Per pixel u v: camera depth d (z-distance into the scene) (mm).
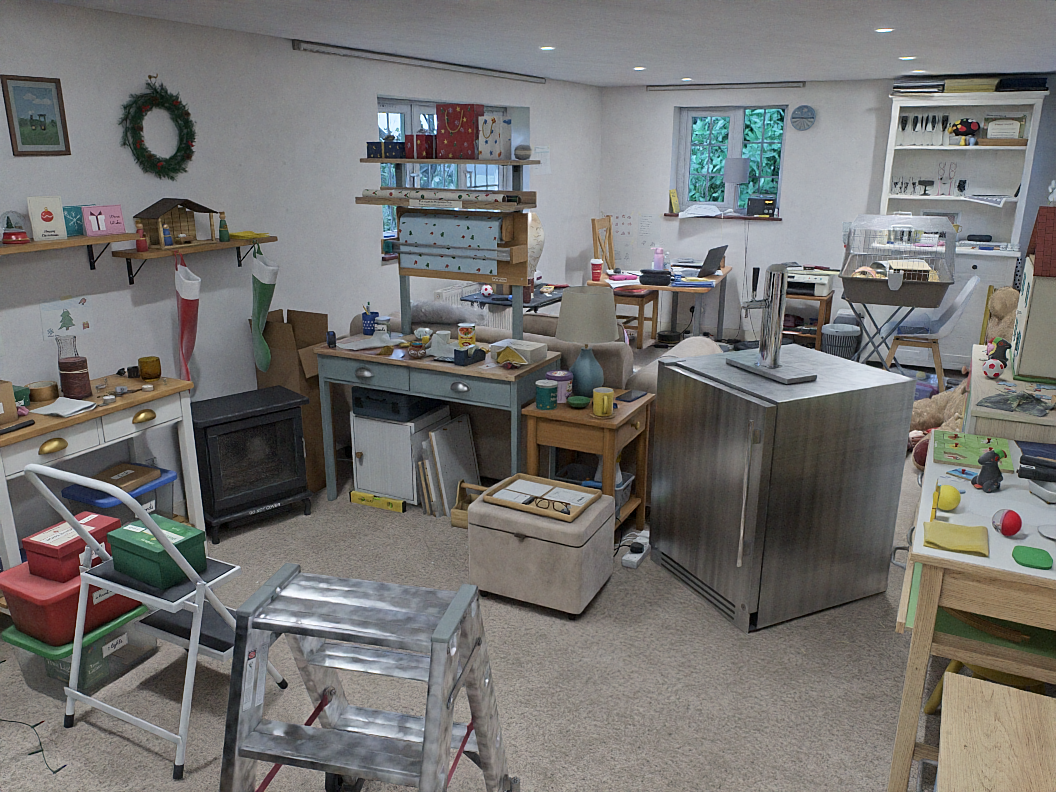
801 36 3796
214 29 3558
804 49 4318
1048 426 2669
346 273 4545
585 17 3245
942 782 1611
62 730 2433
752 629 2920
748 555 2840
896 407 2932
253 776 1657
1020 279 6147
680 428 3108
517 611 3059
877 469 2976
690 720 2484
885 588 3178
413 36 3845
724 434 2876
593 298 3303
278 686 2633
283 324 3810
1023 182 5775
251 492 3602
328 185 4322
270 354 3925
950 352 6137
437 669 1520
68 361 2942
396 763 1555
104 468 3377
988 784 1607
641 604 3108
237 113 3730
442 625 1560
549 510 2939
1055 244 3023
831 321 6873
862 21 3325
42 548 2482
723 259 6941
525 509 2983
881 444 2950
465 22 3392
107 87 3162
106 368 3322
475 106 3501
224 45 3616
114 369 3355
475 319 4114
